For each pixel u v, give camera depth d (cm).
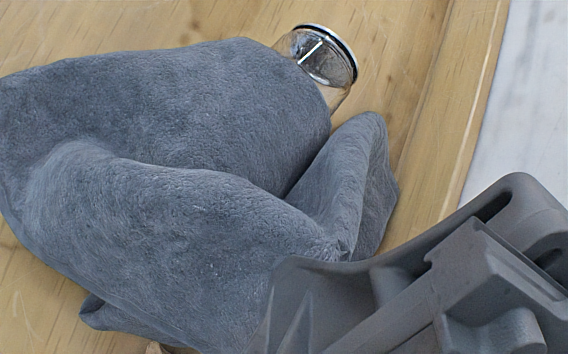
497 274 5.3
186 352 30.8
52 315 27.2
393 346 7.9
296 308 15.1
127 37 29.5
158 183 20.2
